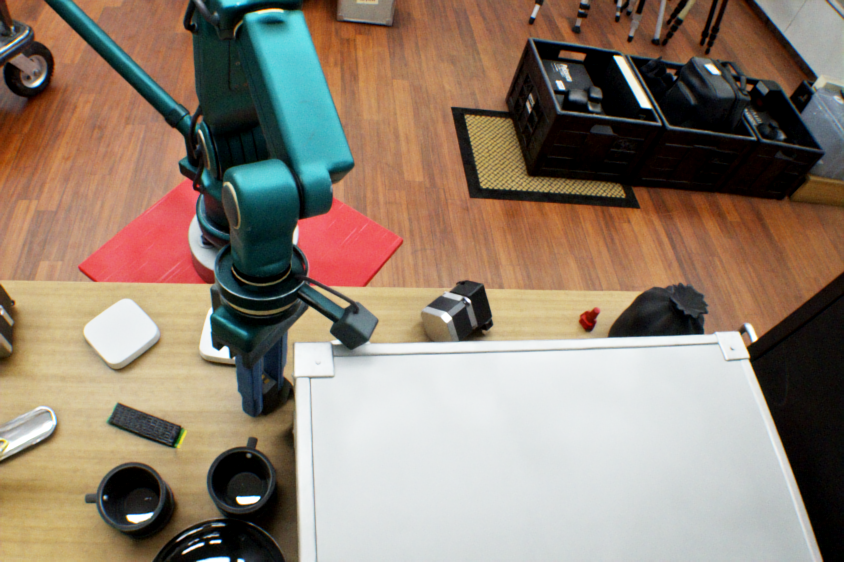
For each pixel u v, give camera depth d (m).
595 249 1.868
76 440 0.505
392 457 0.380
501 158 2.029
